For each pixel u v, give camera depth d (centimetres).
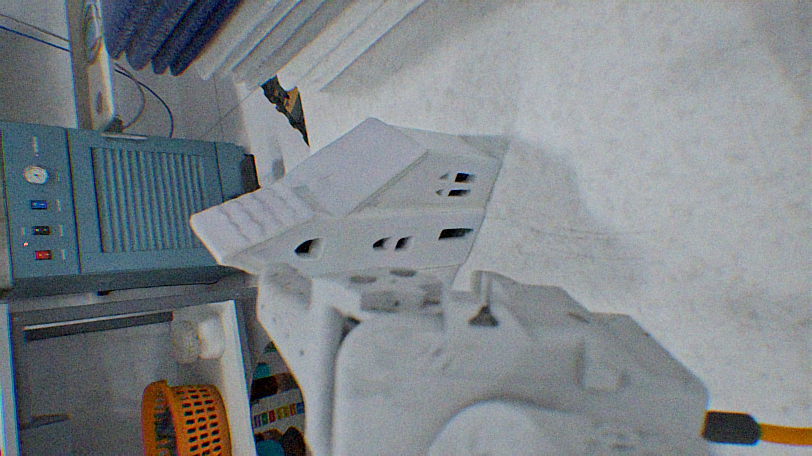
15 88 220.5
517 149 27.6
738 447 20.9
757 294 20.3
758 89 20.1
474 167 26.8
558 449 5.2
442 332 9.0
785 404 19.8
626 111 23.6
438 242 27.5
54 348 207.2
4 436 141.8
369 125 25.6
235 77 35.0
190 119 260.2
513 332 8.9
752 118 20.3
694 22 21.6
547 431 5.5
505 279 16.9
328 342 11.9
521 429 5.7
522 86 27.3
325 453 12.0
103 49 195.5
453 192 30.1
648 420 9.3
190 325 217.5
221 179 206.1
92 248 169.5
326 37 33.4
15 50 224.1
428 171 24.7
